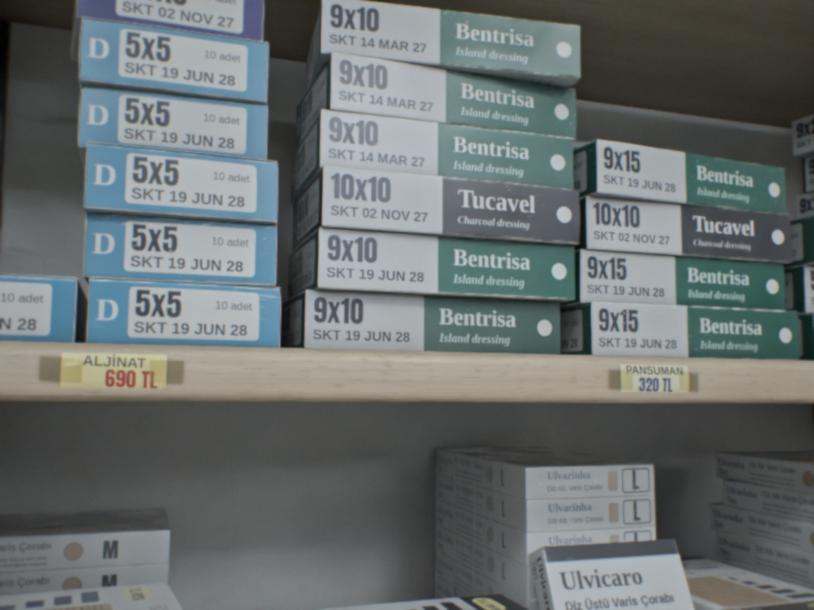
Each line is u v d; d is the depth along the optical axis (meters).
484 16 0.503
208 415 0.753
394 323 0.482
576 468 0.620
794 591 0.634
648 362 0.511
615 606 0.575
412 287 0.477
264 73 0.462
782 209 0.583
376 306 0.479
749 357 0.551
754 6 0.674
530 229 0.498
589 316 0.518
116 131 0.437
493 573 0.655
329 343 0.468
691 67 0.803
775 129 1.000
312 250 0.479
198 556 0.739
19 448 0.700
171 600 0.499
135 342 0.425
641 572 0.593
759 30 0.719
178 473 0.740
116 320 0.423
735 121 0.962
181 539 0.735
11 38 0.729
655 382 0.509
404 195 0.475
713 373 0.525
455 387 0.468
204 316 0.438
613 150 0.528
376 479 0.798
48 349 0.402
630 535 0.629
